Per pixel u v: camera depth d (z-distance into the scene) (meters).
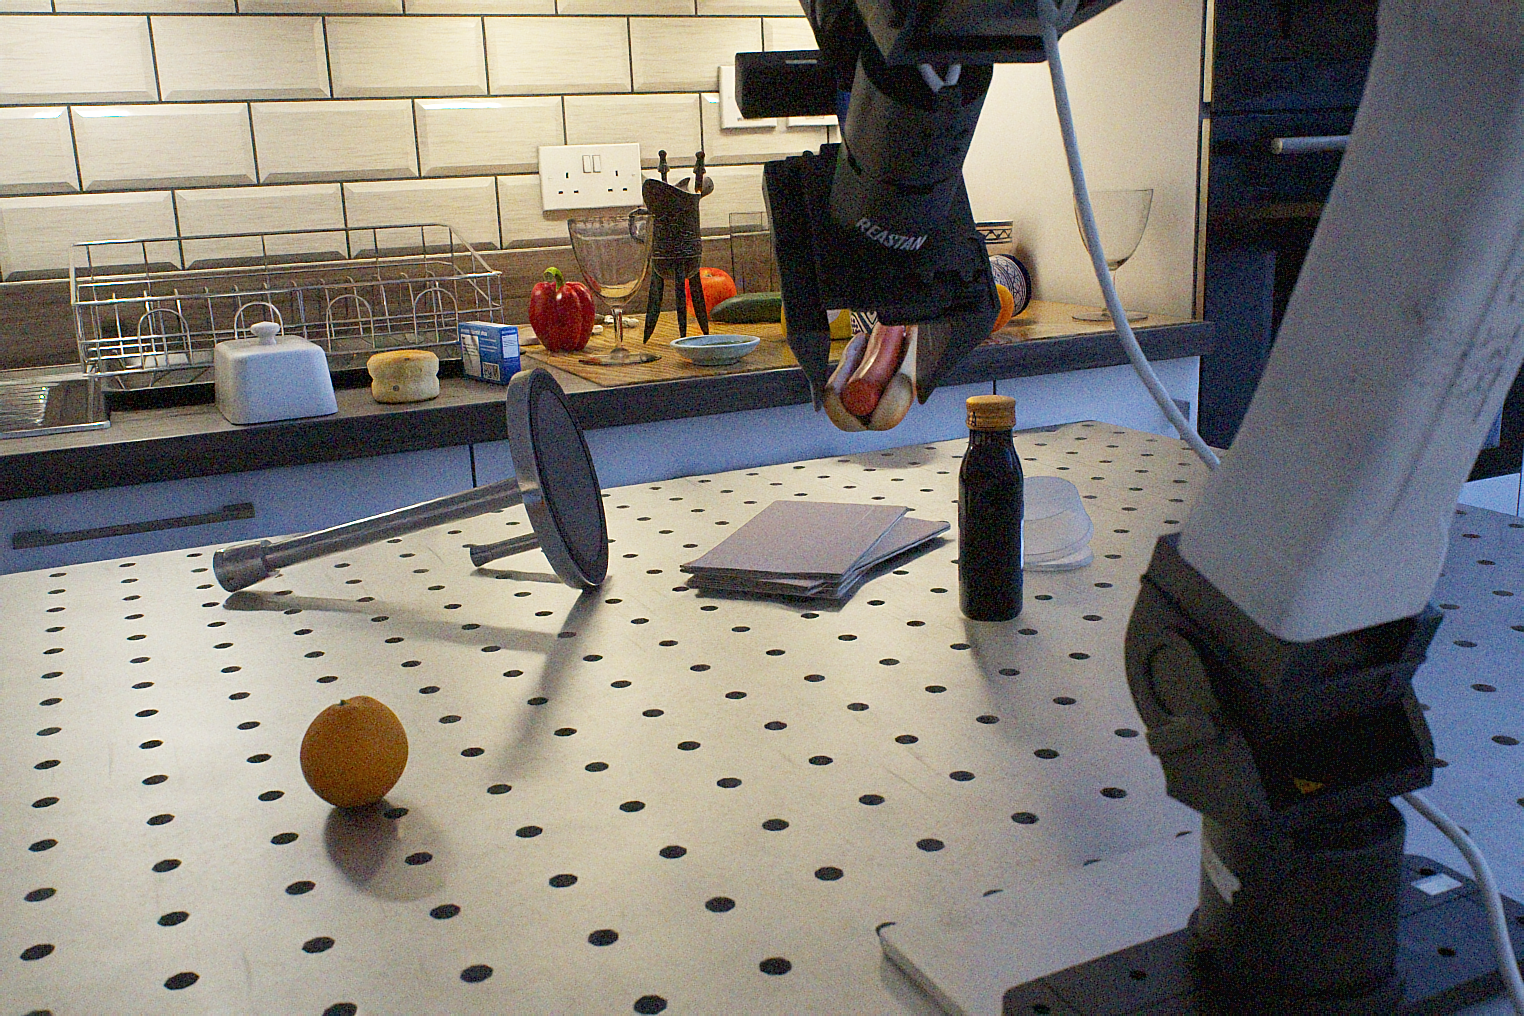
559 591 0.983
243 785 0.689
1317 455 0.400
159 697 0.812
